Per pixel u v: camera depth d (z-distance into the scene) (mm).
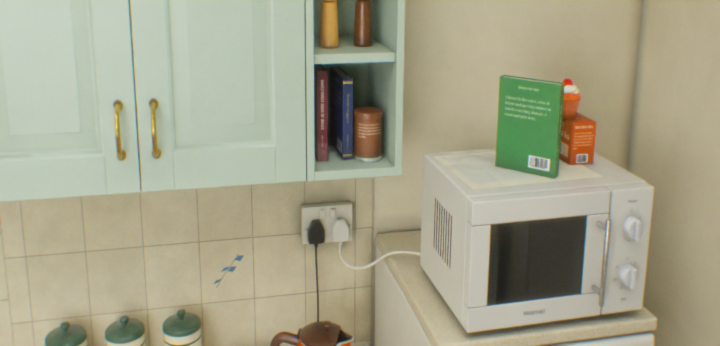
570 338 1628
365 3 1762
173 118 1615
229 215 2003
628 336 1672
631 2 2167
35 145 1560
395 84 1727
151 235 1963
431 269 1788
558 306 1613
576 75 2176
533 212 1544
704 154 1931
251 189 2002
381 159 1818
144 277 1984
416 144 2100
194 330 1914
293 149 1693
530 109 1643
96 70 1552
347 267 2123
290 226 2053
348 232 2036
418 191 2134
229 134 1655
